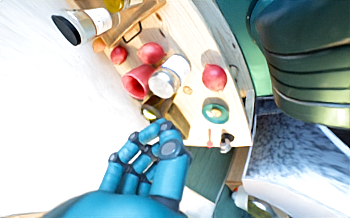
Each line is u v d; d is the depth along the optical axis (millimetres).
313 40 77
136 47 475
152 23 379
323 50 79
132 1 274
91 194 62
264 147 816
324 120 104
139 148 141
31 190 352
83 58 492
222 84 349
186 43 385
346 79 82
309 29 75
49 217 60
